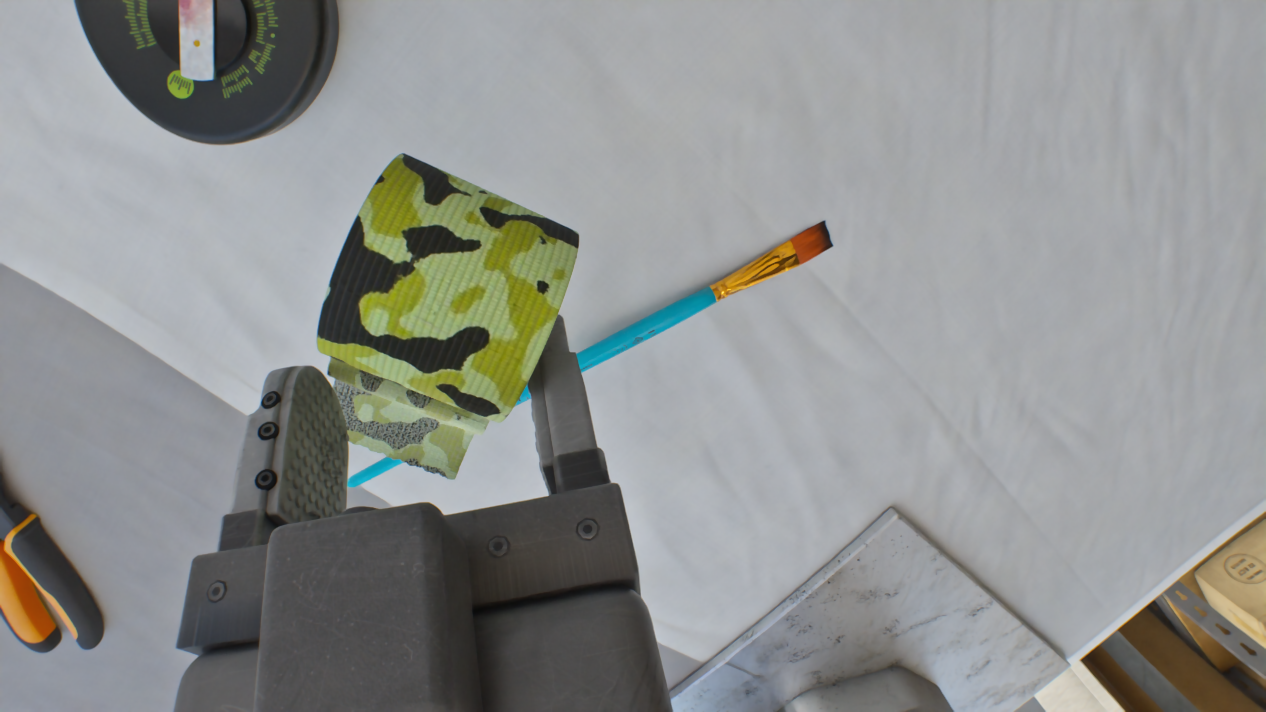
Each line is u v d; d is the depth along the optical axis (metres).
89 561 0.337
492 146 0.281
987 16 0.289
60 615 0.332
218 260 0.277
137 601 0.357
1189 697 1.279
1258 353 0.448
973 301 0.366
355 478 0.318
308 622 0.084
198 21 0.206
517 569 0.111
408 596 0.087
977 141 0.320
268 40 0.220
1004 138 0.322
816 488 0.408
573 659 0.100
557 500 0.120
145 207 0.258
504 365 0.138
